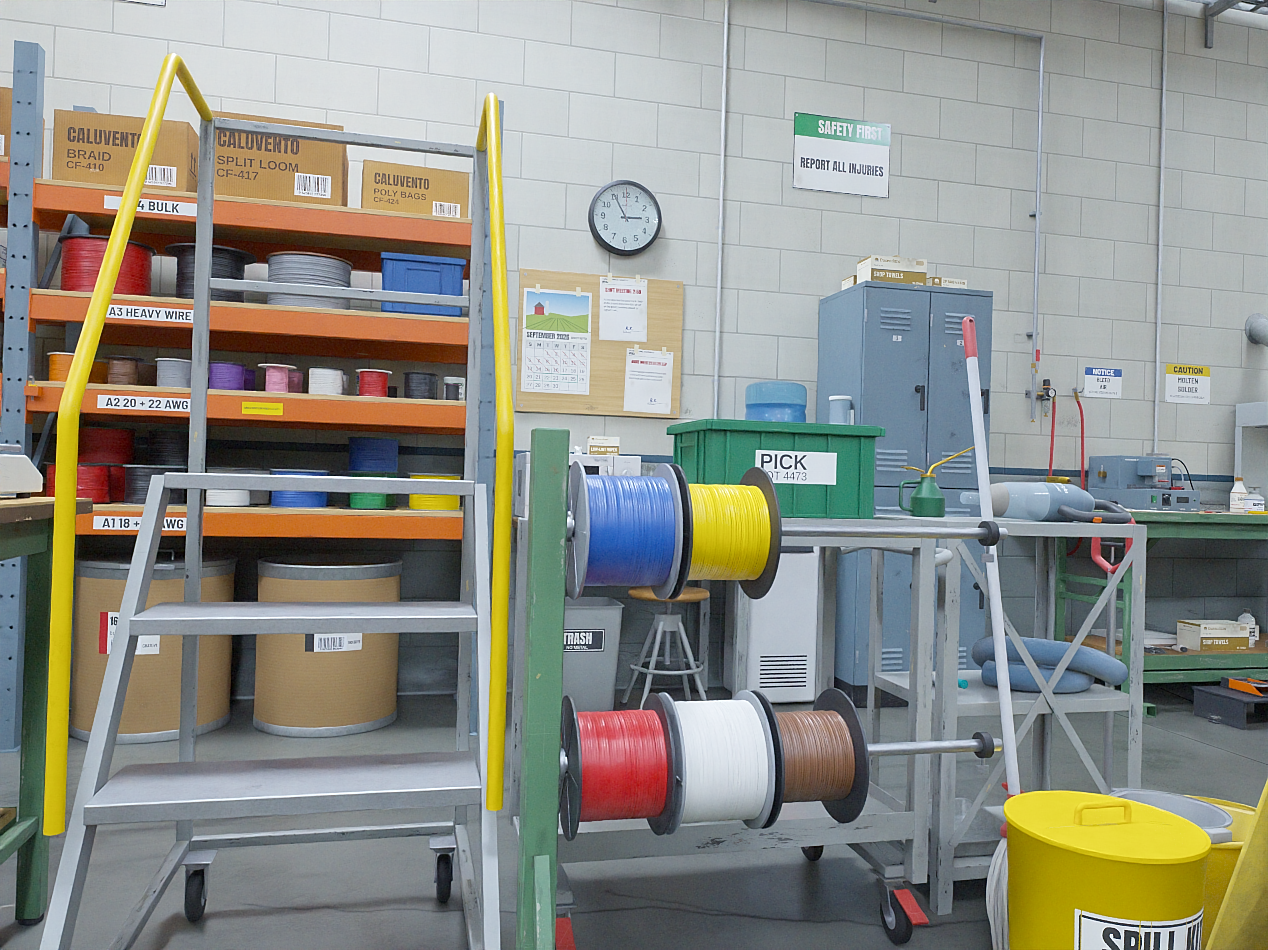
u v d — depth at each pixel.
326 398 3.221
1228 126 4.917
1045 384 4.595
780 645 3.893
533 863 1.288
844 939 1.901
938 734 2.038
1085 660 2.123
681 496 1.315
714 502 1.327
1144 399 4.787
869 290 3.885
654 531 1.279
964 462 3.988
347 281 3.379
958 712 2.037
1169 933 1.436
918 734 1.878
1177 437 4.835
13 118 2.997
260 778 1.408
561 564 1.303
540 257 4.052
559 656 1.302
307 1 3.827
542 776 1.296
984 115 4.572
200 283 1.939
